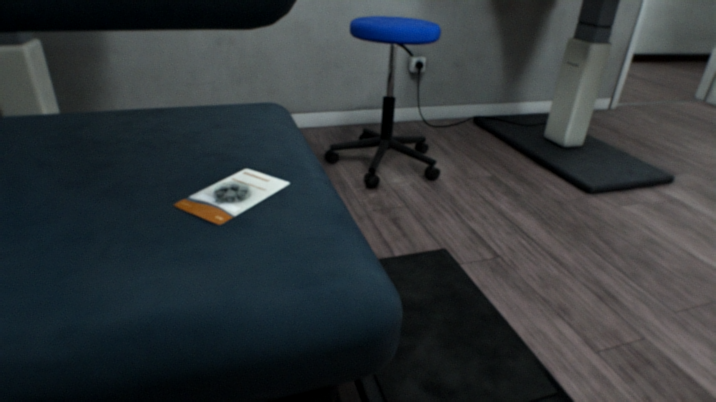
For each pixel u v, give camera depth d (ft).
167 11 0.417
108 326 0.876
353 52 6.934
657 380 3.066
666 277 4.128
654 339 3.415
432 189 5.504
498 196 5.423
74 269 1.018
